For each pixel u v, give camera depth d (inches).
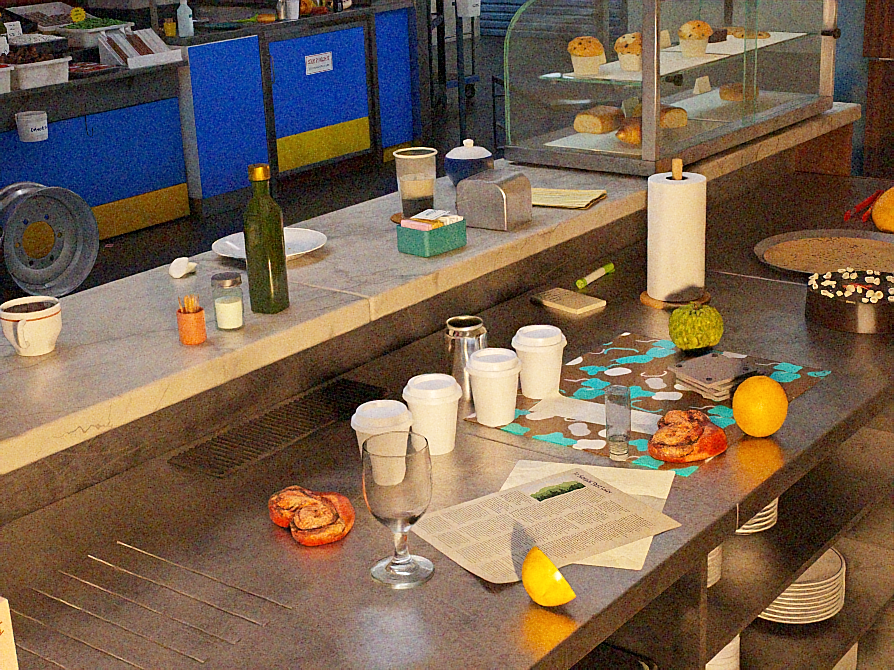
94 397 68.87
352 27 309.96
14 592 65.35
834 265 109.39
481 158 107.53
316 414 84.12
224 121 283.15
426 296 86.90
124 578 66.21
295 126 301.44
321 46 303.64
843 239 116.36
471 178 96.39
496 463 76.96
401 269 88.04
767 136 123.00
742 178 132.82
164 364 73.03
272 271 79.48
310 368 89.03
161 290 85.79
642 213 118.99
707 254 114.39
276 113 296.31
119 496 74.87
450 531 69.38
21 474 72.72
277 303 80.20
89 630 61.81
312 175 317.96
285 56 295.60
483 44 523.11
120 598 64.41
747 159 118.76
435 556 67.04
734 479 73.81
